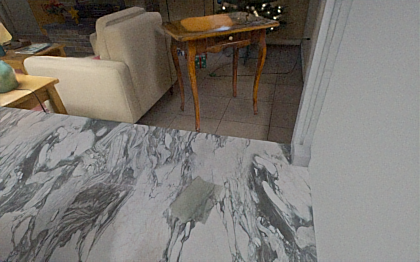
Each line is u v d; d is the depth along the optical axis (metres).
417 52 0.182
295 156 0.532
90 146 0.642
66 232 0.435
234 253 0.391
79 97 1.684
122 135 0.677
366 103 0.265
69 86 1.648
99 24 1.461
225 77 2.686
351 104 0.313
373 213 0.218
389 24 0.235
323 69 0.446
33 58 1.645
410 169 0.172
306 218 0.437
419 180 0.161
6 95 1.214
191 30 1.450
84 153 0.619
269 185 0.505
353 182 0.273
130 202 0.484
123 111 1.640
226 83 2.554
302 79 2.553
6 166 0.591
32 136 0.693
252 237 0.412
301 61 2.993
